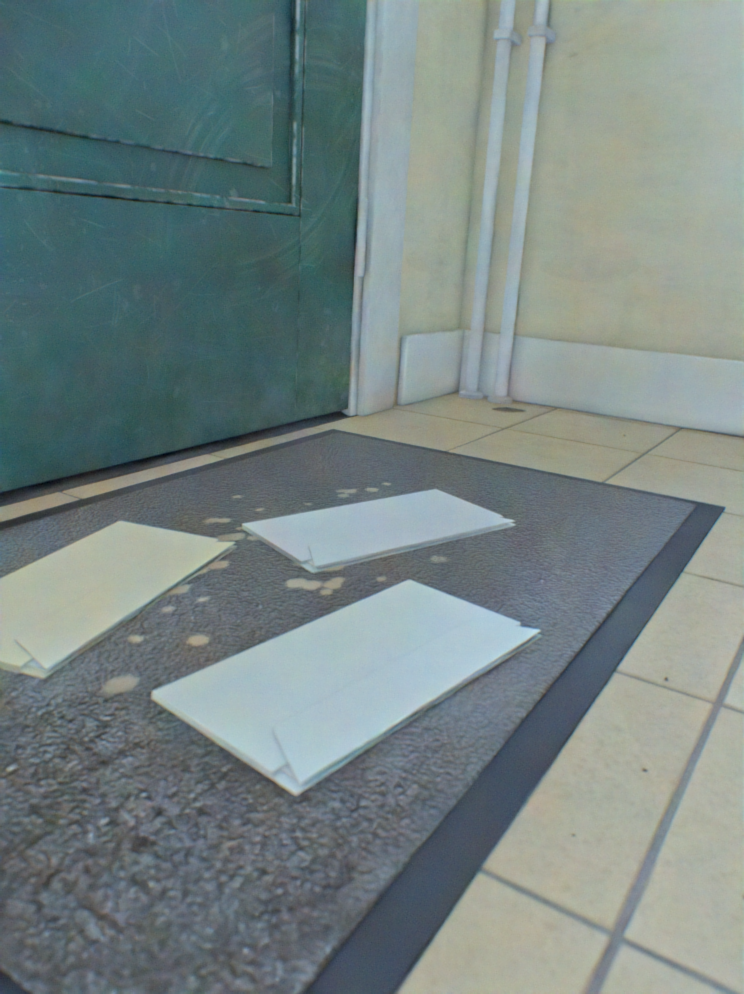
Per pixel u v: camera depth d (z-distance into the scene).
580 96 1.202
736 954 0.293
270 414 1.012
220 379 0.921
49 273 0.708
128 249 0.774
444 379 1.359
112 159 0.751
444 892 0.310
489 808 0.358
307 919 0.290
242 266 0.912
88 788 0.351
